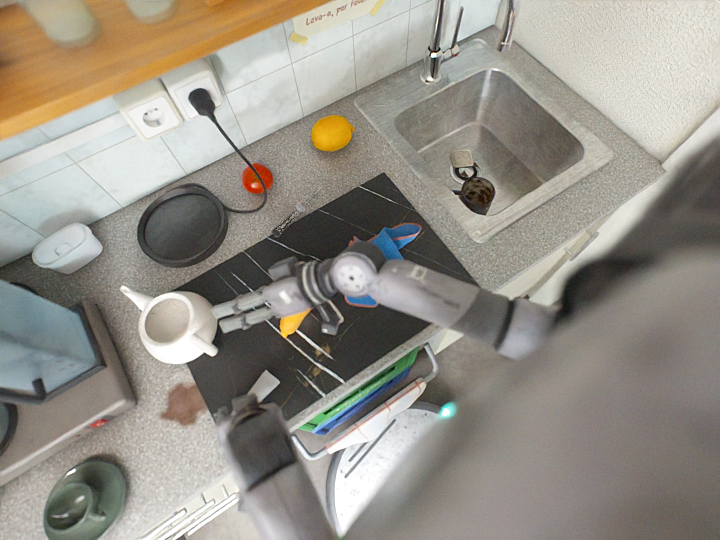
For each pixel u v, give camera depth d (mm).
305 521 405
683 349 106
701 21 727
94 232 856
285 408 706
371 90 1007
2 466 631
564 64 998
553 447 98
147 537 724
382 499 175
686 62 776
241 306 614
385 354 742
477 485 100
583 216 859
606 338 114
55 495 610
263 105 881
